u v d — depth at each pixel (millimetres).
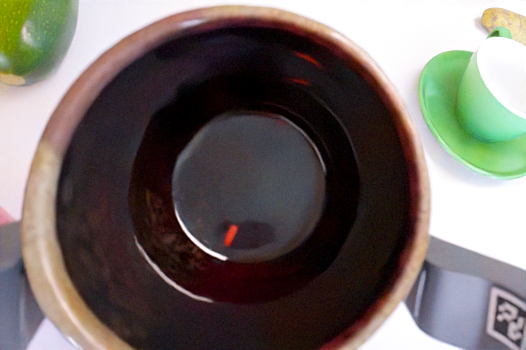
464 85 330
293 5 333
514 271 92
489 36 390
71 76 182
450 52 390
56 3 162
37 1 151
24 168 142
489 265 94
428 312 88
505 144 370
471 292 86
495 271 91
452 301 87
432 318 87
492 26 473
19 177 139
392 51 373
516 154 365
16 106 154
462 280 87
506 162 351
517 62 382
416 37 407
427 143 328
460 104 339
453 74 387
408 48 389
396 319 218
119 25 219
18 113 153
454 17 469
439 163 322
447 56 388
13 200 132
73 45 192
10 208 130
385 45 373
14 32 138
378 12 396
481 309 85
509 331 79
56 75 176
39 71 151
